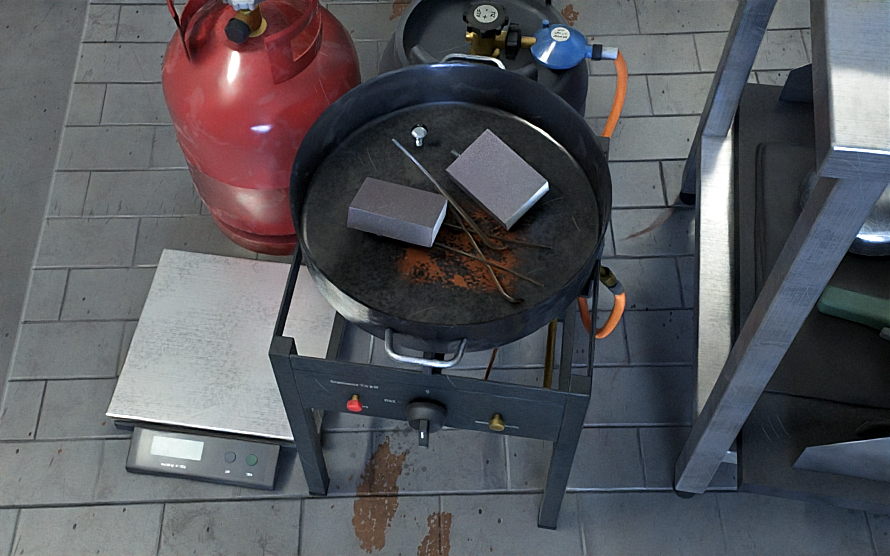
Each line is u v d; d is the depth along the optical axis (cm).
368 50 201.6
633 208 181.6
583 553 149.8
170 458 154.7
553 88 143.4
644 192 183.3
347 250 119.8
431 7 153.3
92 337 168.7
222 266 170.4
